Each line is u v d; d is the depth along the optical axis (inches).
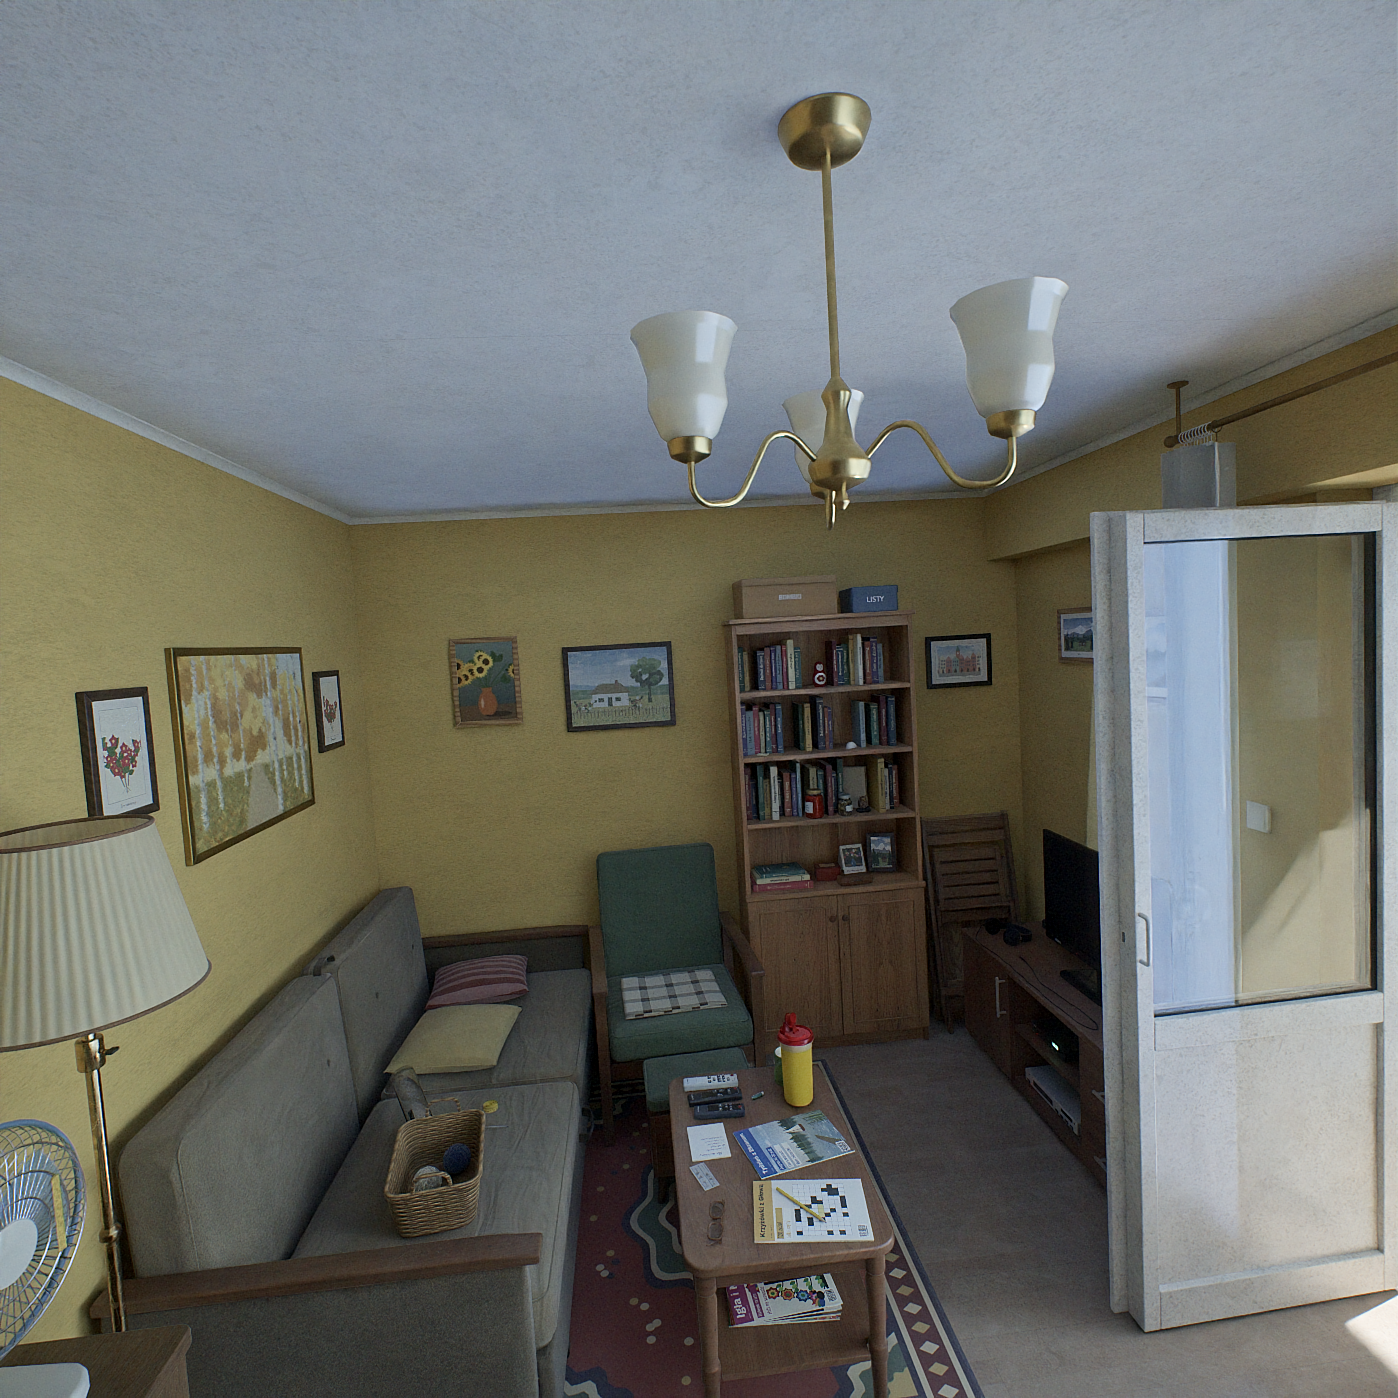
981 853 147.75
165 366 64.32
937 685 147.63
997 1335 81.43
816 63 34.43
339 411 78.47
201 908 84.42
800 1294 78.87
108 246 45.82
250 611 99.60
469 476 110.48
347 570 135.36
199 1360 63.86
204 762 85.64
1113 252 53.90
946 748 149.29
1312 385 68.63
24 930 48.75
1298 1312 82.07
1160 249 53.86
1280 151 43.11
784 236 49.17
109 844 52.07
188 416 77.31
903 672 139.65
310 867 112.69
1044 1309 84.19
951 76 35.73
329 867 119.50
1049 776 140.66
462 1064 104.80
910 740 138.29
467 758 141.61
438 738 140.96
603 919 138.65
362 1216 79.96
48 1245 44.11
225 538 94.49
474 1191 77.24
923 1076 129.24
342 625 131.34
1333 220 51.20
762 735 139.30
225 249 46.89
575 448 98.39
